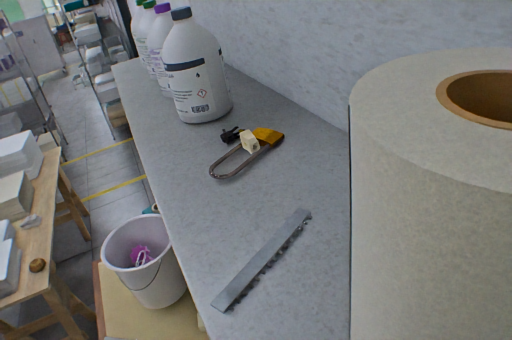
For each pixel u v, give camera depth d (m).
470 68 0.146
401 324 0.137
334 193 0.384
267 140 0.485
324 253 0.316
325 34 0.449
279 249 0.326
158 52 0.667
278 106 0.599
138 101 0.746
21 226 1.913
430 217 0.100
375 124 0.118
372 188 0.121
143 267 1.068
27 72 5.085
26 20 7.729
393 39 0.344
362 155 0.123
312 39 0.482
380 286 0.140
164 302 1.216
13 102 3.772
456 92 0.142
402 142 0.106
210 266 0.325
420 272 0.114
